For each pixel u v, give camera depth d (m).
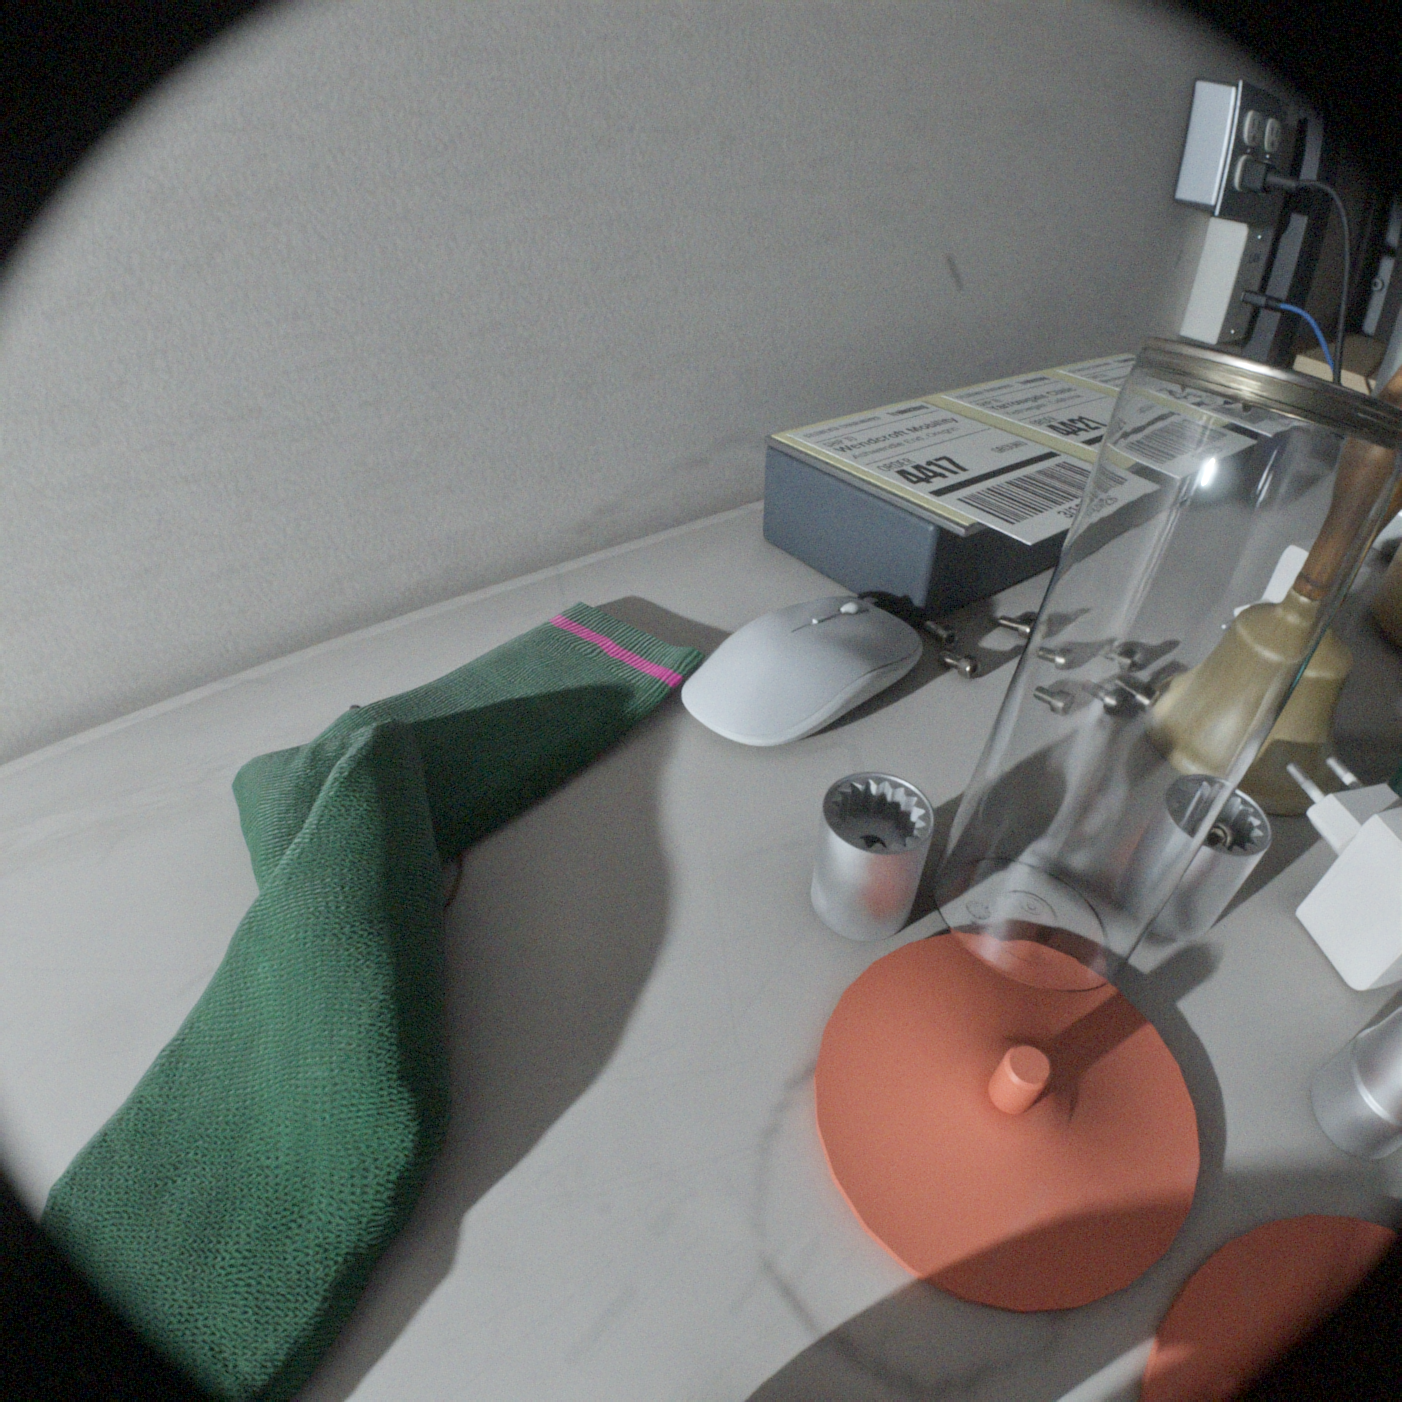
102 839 0.251
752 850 0.250
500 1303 0.150
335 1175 0.159
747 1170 0.173
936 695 0.314
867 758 0.284
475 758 0.272
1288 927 0.222
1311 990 0.204
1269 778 0.258
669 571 0.396
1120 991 0.208
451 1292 0.151
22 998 0.199
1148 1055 0.189
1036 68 0.415
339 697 0.314
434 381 0.325
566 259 0.329
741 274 0.386
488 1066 0.193
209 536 0.302
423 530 0.360
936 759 0.284
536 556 0.406
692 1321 0.148
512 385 0.348
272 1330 0.135
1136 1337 0.141
